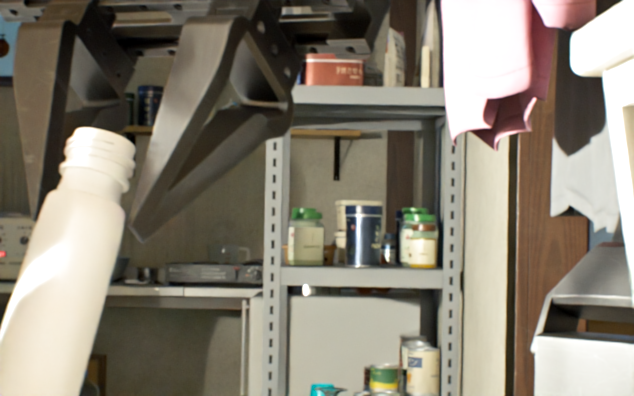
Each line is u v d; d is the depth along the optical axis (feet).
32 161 1.628
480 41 3.318
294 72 1.680
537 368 2.487
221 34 1.558
